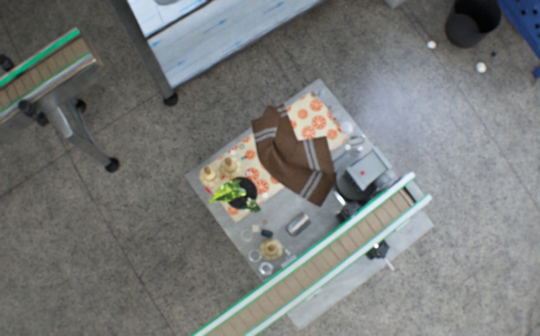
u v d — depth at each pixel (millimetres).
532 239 2874
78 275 2836
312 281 2193
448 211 2906
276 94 3023
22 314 2790
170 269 2847
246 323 1965
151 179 2935
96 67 2188
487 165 2953
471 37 2875
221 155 2287
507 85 3040
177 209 2906
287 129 2304
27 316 2788
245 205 2158
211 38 2592
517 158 2960
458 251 2865
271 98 3019
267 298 1983
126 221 2892
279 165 2259
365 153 2290
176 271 2845
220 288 2830
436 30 3099
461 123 2996
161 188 2926
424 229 2232
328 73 3046
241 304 1913
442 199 2918
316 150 2288
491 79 3046
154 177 2937
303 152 2280
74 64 2069
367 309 2810
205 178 2219
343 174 2192
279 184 2265
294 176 2268
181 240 2875
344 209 1940
